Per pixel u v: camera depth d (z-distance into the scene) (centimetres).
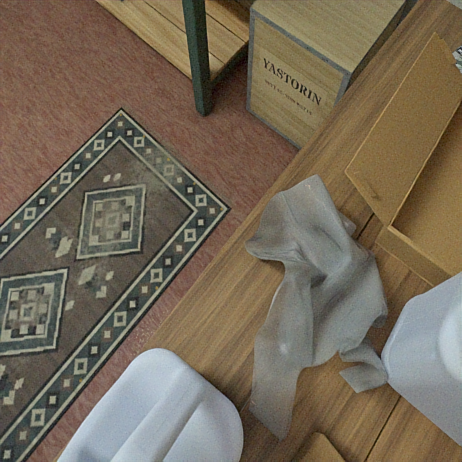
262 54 139.9
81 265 147.5
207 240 150.6
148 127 170.5
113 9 175.1
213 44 166.1
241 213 154.4
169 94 176.9
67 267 147.3
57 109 175.2
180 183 159.4
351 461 44.3
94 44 189.0
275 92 149.6
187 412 26.2
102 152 165.7
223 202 156.2
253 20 131.4
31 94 178.6
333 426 45.7
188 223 152.8
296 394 47.0
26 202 157.8
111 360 135.1
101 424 26.7
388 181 49.9
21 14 197.6
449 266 52.0
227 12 172.8
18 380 132.9
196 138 167.8
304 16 125.8
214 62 162.4
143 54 186.0
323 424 45.8
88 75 182.0
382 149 49.8
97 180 160.8
